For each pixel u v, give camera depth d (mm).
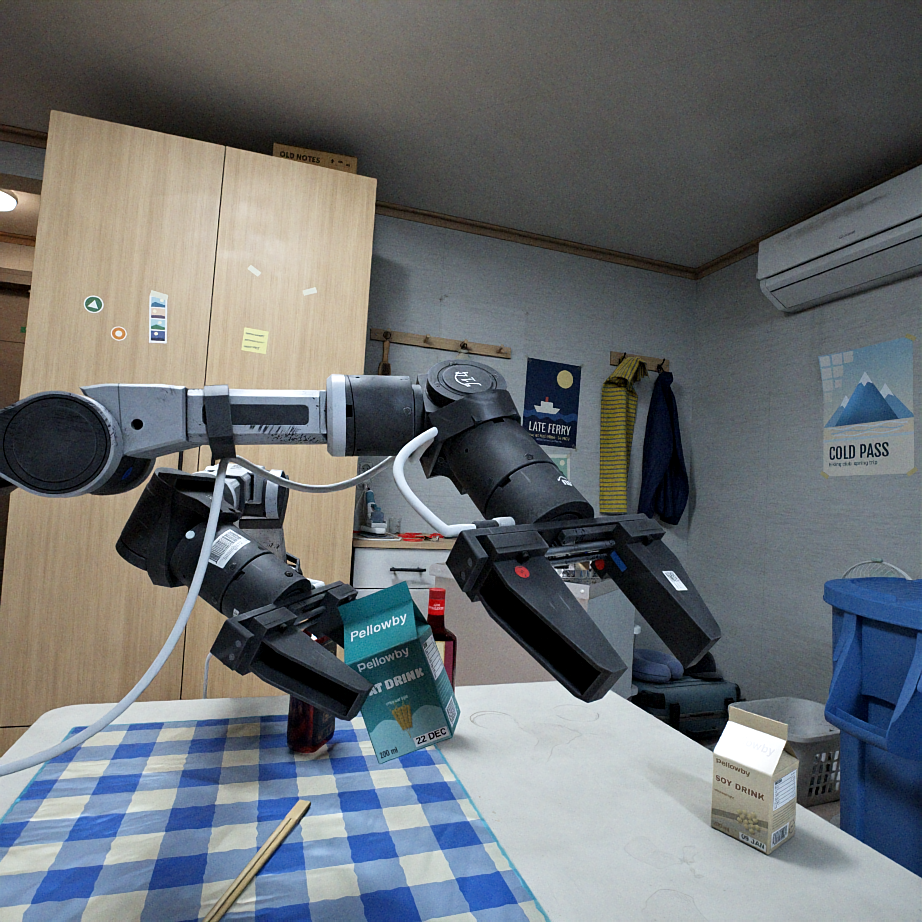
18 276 3179
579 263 2951
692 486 3101
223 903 395
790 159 2093
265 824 497
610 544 354
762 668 2581
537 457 361
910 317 2070
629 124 1958
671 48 1611
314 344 1941
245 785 559
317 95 1900
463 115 1964
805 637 2387
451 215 2692
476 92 1845
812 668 2345
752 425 2739
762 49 1591
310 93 1892
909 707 1007
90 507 1718
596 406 2957
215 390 373
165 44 1700
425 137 2101
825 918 417
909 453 2042
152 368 1782
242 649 362
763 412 2682
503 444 368
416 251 2679
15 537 1654
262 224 1899
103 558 1724
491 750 673
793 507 2490
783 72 1671
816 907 429
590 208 2551
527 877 450
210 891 411
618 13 1504
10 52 1755
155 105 1991
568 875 454
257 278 1889
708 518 2971
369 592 2123
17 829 464
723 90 1764
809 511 2414
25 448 325
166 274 1803
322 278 1956
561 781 608
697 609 321
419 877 441
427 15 1549
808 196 2333
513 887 435
